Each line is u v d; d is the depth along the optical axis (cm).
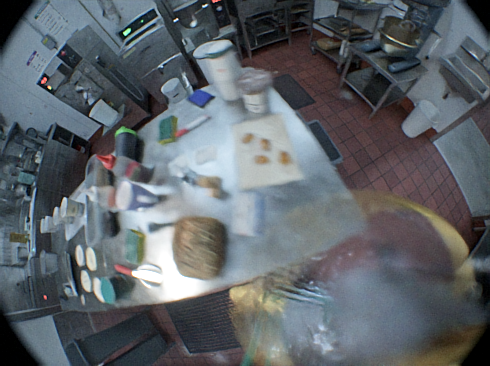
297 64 169.5
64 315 91.6
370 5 62.9
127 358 57.9
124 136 47.9
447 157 97.0
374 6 68.8
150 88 151.9
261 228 36.7
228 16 131.1
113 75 115.4
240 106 48.7
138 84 178.2
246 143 44.0
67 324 87.2
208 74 144.8
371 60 86.1
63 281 41.5
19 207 88.9
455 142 96.6
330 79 152.8
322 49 146.5
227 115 48.7
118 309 124.6
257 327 5.3
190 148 48.0
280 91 160.1
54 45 69.0
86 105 114.8
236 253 36.2
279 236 35.3
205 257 30.4
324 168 37.6
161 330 110.1
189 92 170.5
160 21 106.9
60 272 43.6
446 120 79.2
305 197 36.6
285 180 38.6
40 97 101.0
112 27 103.4
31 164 113.5
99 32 98.4
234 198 40.3
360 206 5.3
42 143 122.8
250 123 45.7
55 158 138.9
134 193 34.5
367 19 95.1
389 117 125.1
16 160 95.6
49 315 72.1
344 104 139.9
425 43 60.7
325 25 115.7
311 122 117.3
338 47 141.5
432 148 104.6
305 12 161.1
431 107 85.6
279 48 186.9
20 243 68.6
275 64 176.2
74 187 162.7
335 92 146.2
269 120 44.5
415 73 74.8
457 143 95.4
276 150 41.5
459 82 42.3
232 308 108.0
